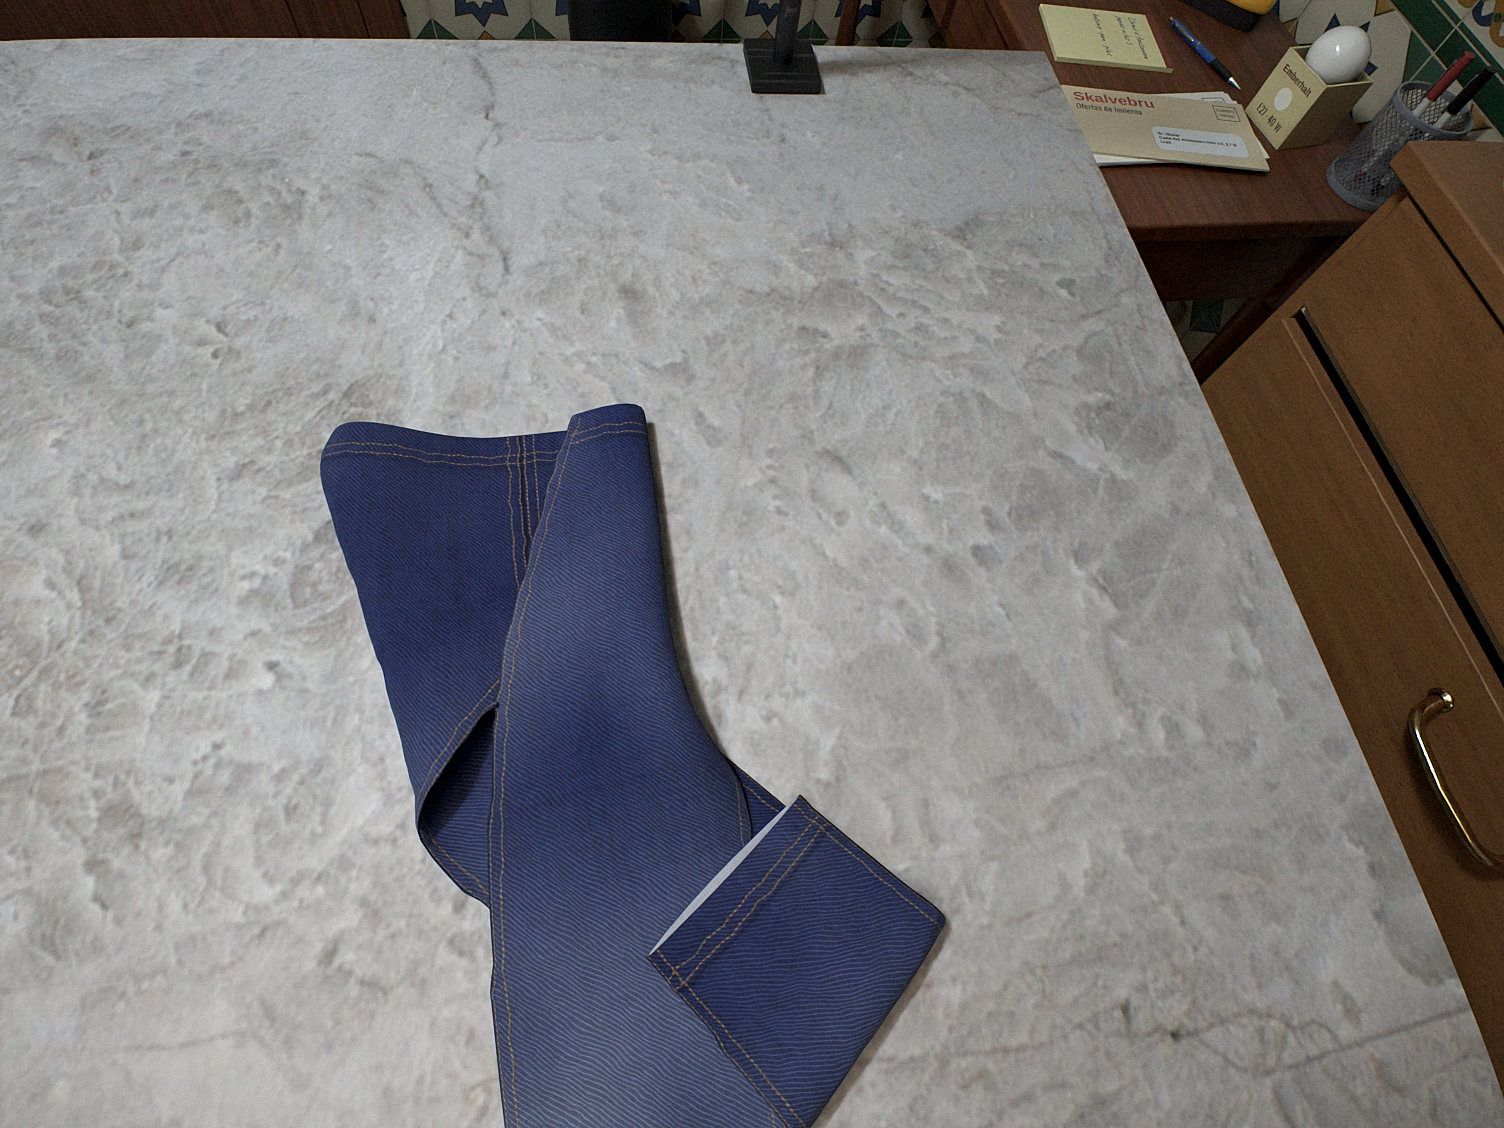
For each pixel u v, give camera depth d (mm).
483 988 358
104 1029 337
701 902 376
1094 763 431
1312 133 849
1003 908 394
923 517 489
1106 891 403
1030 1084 362
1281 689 462
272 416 476
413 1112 335
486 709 399
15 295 496
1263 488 762
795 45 666
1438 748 614
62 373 475
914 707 436
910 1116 352
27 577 419
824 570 467
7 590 415
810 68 654
